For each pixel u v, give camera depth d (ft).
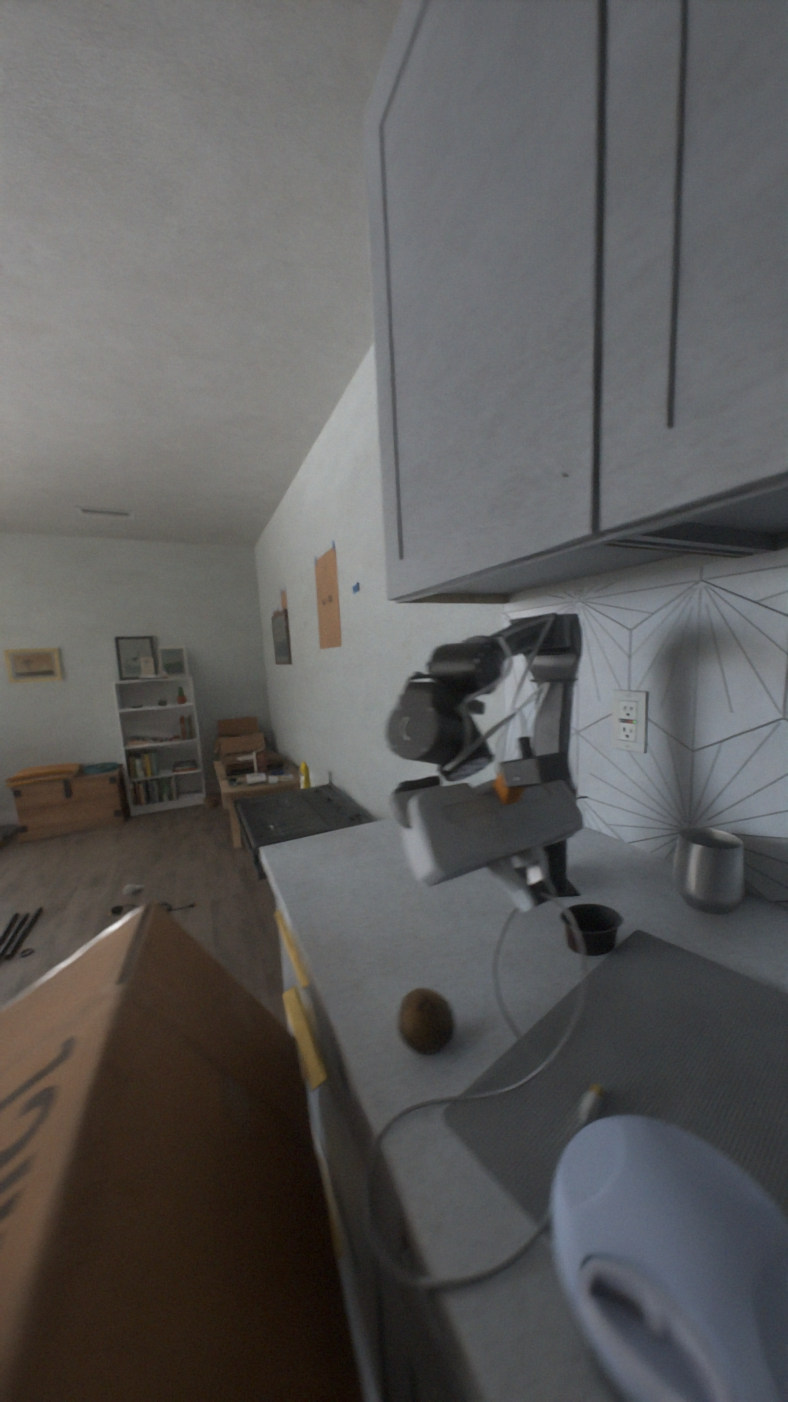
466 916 2.127
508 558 1.995
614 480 1.486
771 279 1.078
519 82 1.691
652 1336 0.660
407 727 1.321
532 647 1.906
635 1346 0.652
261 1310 1.156
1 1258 0.853
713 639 2.239
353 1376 1.272
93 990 1.556
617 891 2.280
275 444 7.654
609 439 1.487
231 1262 1.169
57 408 6.304
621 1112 1.189
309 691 9.853
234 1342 1.041
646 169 1.291
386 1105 1.250
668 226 1.254
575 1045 1.395
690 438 1.260
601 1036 1.423
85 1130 1.044
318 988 1.711
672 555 2.317
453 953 1.870
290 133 3.154
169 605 13.515
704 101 1.163
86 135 3.107
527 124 1.678
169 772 13.389
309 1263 1.411
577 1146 0.882
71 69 2.763
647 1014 1.499
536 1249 0.935
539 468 1.803
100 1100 1.129
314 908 2.259
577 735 3.101
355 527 6.415
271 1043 2.127
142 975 1.606
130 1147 1.122
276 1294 1.228
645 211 1.306
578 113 1.464
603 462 1.516
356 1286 1.929
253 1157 1.502
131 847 10.570
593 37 1.391
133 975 1.562
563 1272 0.734
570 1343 0.807
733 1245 0.699
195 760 13.668
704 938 1.887
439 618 4.606
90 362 5.396
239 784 10.464
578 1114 1.189
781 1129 1.129
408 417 2.696
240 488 9.503
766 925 1.953
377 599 5.980
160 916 1.977
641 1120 0.909
